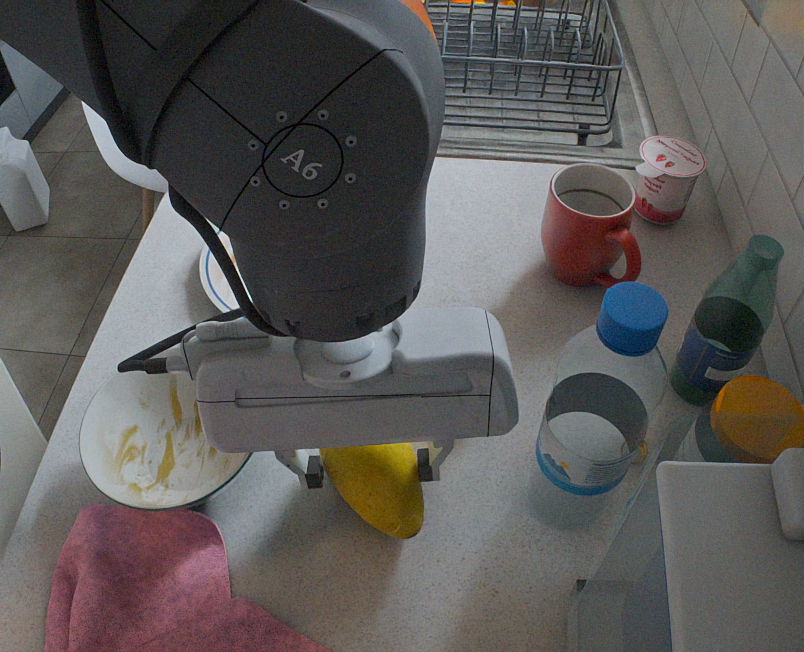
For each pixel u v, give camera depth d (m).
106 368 0.577
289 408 0.410
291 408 0.410
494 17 0.881
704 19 0.758
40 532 0.476
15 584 0.448
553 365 0.577
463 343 0.389
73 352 1.721
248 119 0.231
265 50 0.223
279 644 0.426
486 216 0.699
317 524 0.486
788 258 0.540
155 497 0.470
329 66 0.232
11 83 2.110
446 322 0.408
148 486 0.481
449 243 0.673
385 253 0.327
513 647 0.427
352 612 0.444
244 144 0.236
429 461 0.454
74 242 1.999
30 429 0.700
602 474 0.407
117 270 1.916
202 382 0.399
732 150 0.675
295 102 0.232
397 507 0.445
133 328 0.607
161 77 0.217
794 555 0.218
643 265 0.653
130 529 0.478
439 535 0.481
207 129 0.232
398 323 0.413
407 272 0.346
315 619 0.441
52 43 0.223
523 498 0.499
